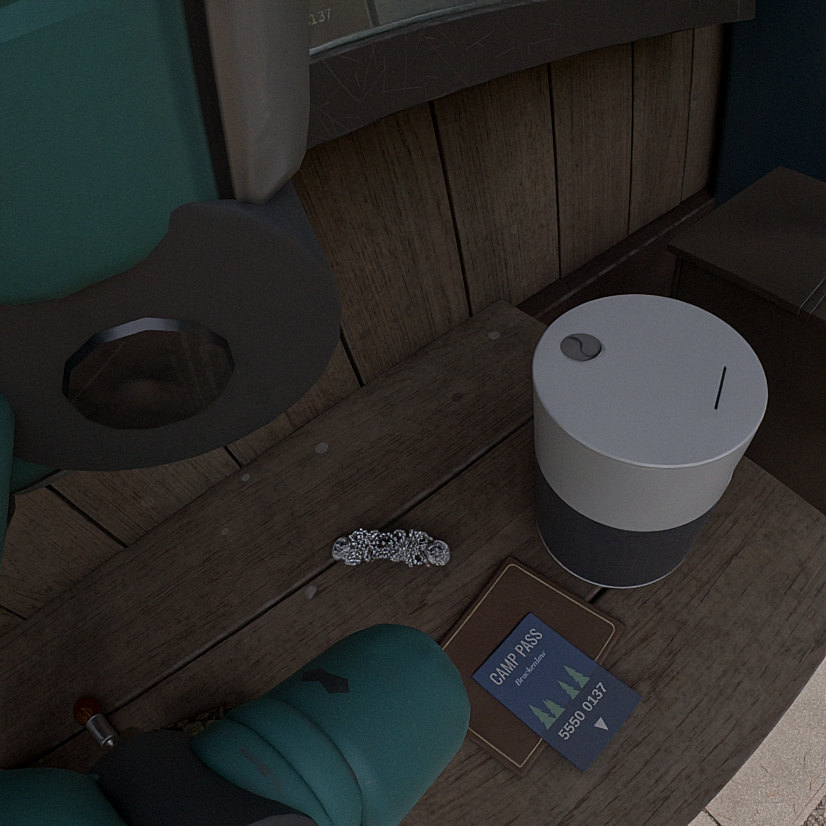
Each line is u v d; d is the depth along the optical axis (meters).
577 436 0.199
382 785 0.050
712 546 0.285
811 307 0.256
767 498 0.294
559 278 0.547
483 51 0.227
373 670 0.063
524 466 0.362
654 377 0.209
